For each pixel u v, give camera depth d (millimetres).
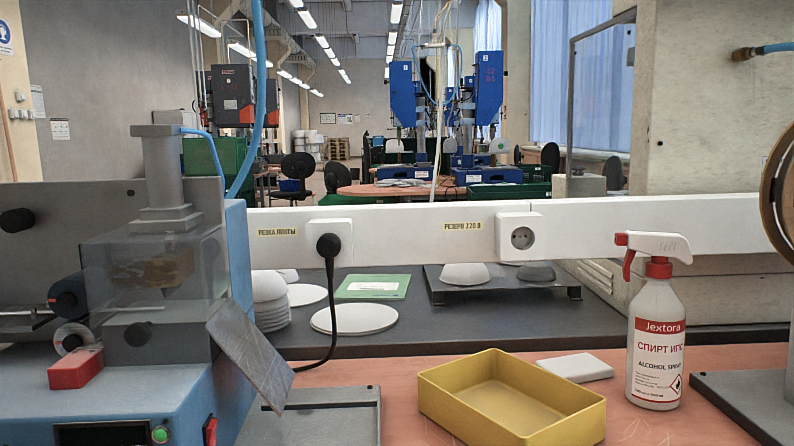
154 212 572
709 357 901
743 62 957
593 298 1220
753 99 969
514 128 10096
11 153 4098
